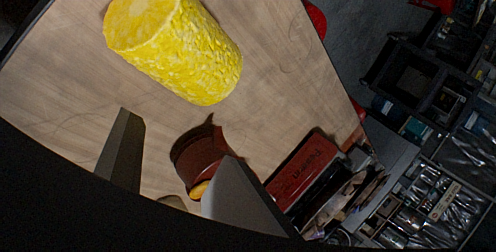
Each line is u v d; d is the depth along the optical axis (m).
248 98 0.479
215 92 0.294
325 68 0.625
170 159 0.402
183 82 0.263
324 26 1.158
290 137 0.652
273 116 0.559
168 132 0.379
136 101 0.323
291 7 0.462
